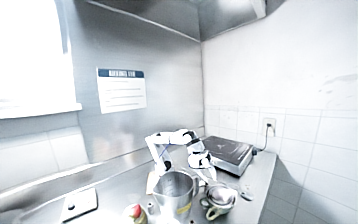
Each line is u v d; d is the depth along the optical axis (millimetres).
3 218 291
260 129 689
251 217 294
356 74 384
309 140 493
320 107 450
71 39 382
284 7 481
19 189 326
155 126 704
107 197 411
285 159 589
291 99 534
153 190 308
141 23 566
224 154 592
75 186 430
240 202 354
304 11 441
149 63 631
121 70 530
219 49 811
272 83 596
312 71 451
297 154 539
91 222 304
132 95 583
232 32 709
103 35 458
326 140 450
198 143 346
